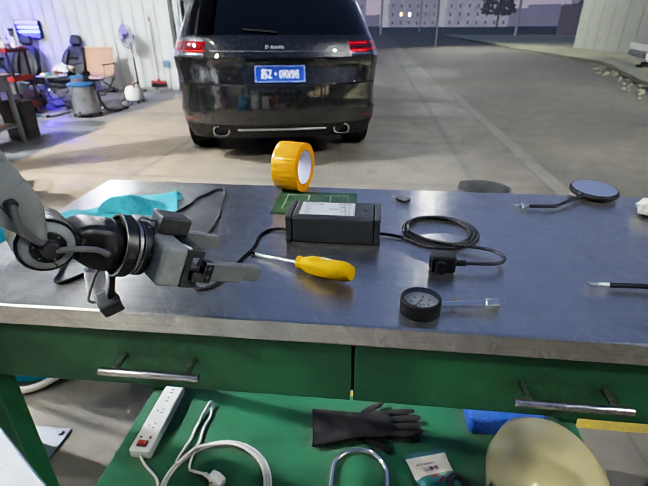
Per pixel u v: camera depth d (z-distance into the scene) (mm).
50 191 3569
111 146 4879
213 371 677
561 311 613
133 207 877
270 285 672
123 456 1160
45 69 9109
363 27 4032
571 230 853
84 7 8489
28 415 811
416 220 886
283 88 3863
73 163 4283
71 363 700
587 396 626
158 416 1239
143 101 7638
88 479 1319
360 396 670
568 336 564
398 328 579
